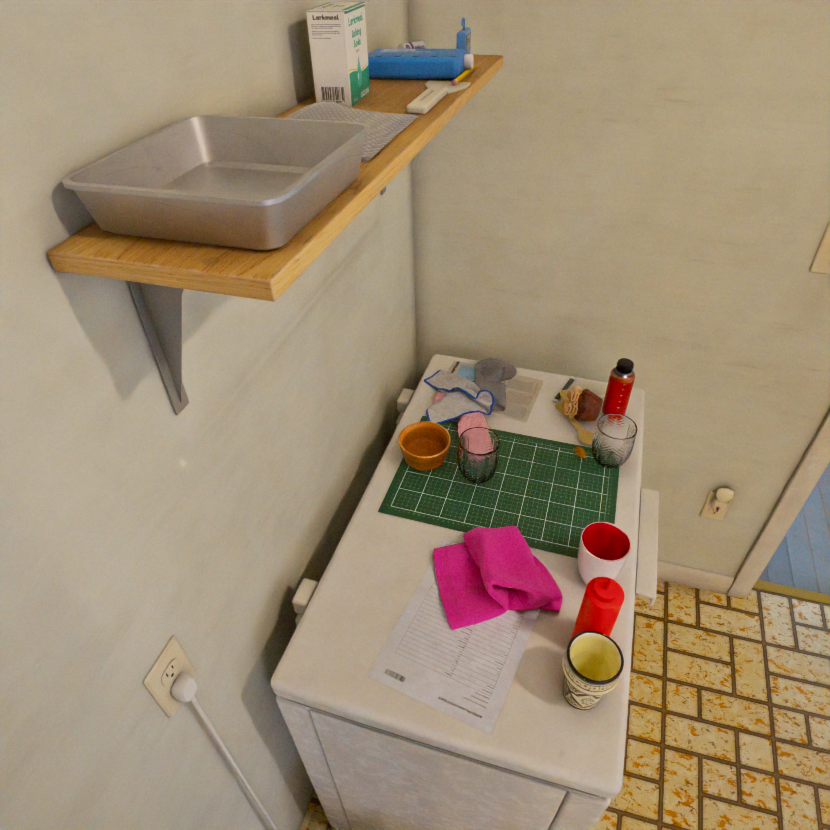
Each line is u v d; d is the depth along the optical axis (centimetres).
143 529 70.0
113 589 66.6
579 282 144.9
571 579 106.6
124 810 75.2
